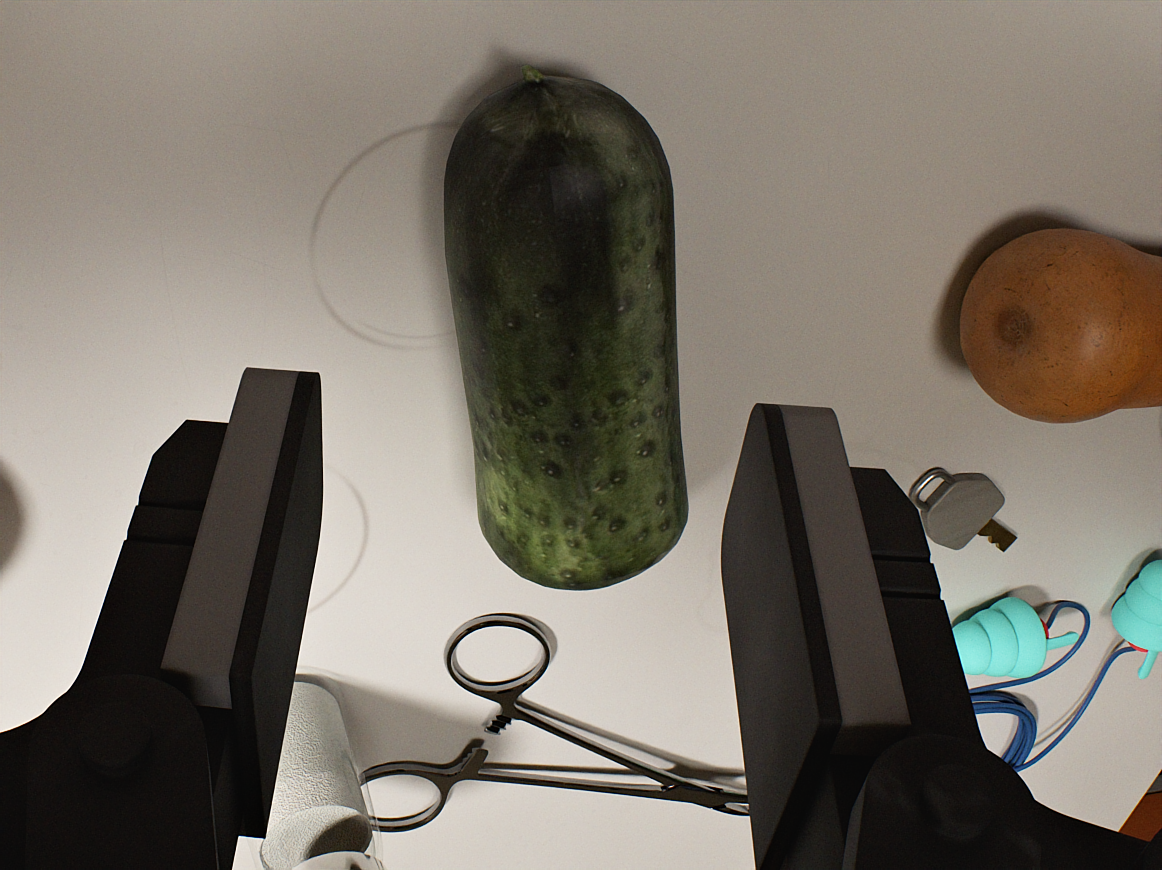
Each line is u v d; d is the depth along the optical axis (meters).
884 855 0.080
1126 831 1.787
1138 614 0.480
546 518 0.328
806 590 0.099
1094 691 0.522
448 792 0.434
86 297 0.319
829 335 0.388
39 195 0.303
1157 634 0.476
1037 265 0.356
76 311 0.320
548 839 0.473
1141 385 0.356
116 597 0.103
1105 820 0.595
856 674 0.092
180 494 0.113
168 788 0.084
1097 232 0.399
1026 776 0.549
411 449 0.367
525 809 0.460
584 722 0.445
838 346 0.391
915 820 0.081
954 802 0.081
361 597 0.389
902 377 0.405
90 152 0.302
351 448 0.362
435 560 0.390
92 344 0.326
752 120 0.344
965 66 0.354
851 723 0.089
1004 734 0.526
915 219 0.376
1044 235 0.364
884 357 0.399
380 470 0.368
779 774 0.099
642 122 0.291
